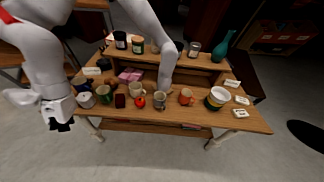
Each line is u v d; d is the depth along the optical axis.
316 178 1.275
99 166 1.064
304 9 5.319
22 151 1.113
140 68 0.938
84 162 1.075
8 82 1.570
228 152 1.280
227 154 1.265
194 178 1.087
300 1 5.666
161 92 0.677
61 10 0.305
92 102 0.642
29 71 0.318
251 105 0.806
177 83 0.868
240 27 2.541
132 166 1.085
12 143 1.149
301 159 1.366
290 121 1.658
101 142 1.189
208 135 1.150
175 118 0.661
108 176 1.026
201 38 2.416
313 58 3.059
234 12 2.061
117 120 1.138
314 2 5.081
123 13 4.000
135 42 0.666
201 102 0.768
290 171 1.269
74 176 1.015
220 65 0.767
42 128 1.238
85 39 2.409
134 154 1.148
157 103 0.641
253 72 1.635
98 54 0.995
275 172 1.236
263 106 1.814
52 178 1.006
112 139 1.217
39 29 0.281
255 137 1.447
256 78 1.543
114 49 0.741
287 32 2.557
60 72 0.352
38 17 0.310
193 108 0.726
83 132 1.237
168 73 0.640
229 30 0.650
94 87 0.745
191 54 0.760
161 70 0.632
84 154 1.113
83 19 2.163
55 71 0.339
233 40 2.816
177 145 1.252
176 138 1.301
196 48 0.723
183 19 4.450
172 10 3.721
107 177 1.022
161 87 0.733
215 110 0.737
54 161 1.072
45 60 0.309
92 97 0.633
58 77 0.351
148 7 0.426
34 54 0.289
